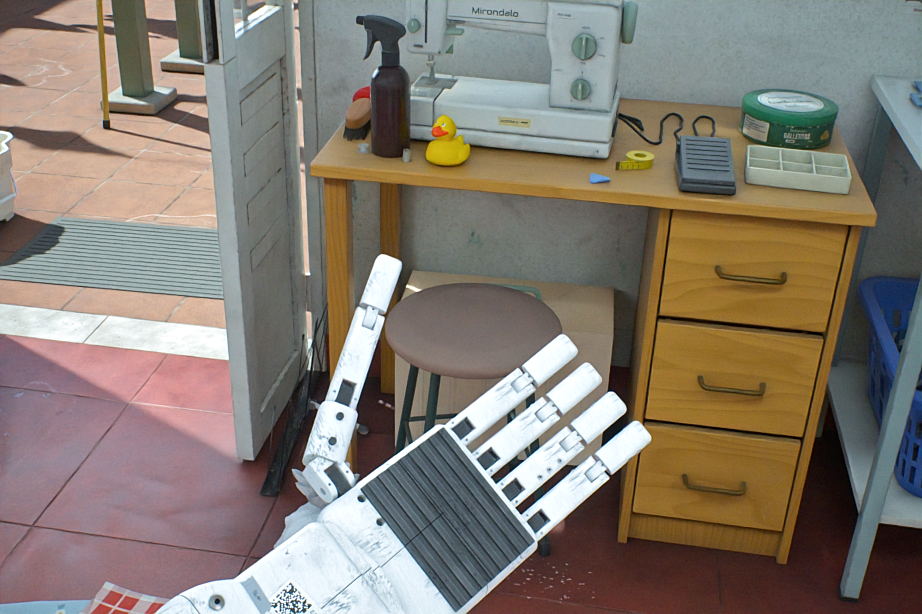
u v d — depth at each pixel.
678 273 1.825
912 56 2.064
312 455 0.509
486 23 1.832
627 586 2.005
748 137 1.978
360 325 0.547
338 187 1.860
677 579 2.026
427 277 2.375
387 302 0.557
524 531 0.520
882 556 2.098
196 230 3.345
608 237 2.348
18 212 3.443
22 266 3.094
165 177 3.741
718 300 1.835
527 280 2.375
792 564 2.071
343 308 1.973
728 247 1.788
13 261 3.125
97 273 3.067
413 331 1.908
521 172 1.806
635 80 2.178
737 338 1.863
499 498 0.524
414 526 0.500
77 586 1.967
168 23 5.646
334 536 0.447
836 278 1.780
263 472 2.281
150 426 2.419
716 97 2.166
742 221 1.762
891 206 2.207
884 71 2.086
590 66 1.809
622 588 2.000
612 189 1.750
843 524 2.181
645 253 2.207
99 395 2.524
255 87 2.093
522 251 2.399
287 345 2.486
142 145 4.016
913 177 2.172
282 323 2.430
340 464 0.511
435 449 0.525
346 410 0.525
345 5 2.209
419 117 1.895
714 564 2.065
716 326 1.868
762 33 2.093
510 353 1.854
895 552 2.110
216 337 2.776
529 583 2.005
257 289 2.236
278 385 2.411
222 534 2.103
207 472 2.276
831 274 1.778
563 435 0.556
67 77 4.750
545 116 1.842
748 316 1.840
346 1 2.205
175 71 4.876
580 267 2.393
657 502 2.053
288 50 2.221
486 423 0.551
